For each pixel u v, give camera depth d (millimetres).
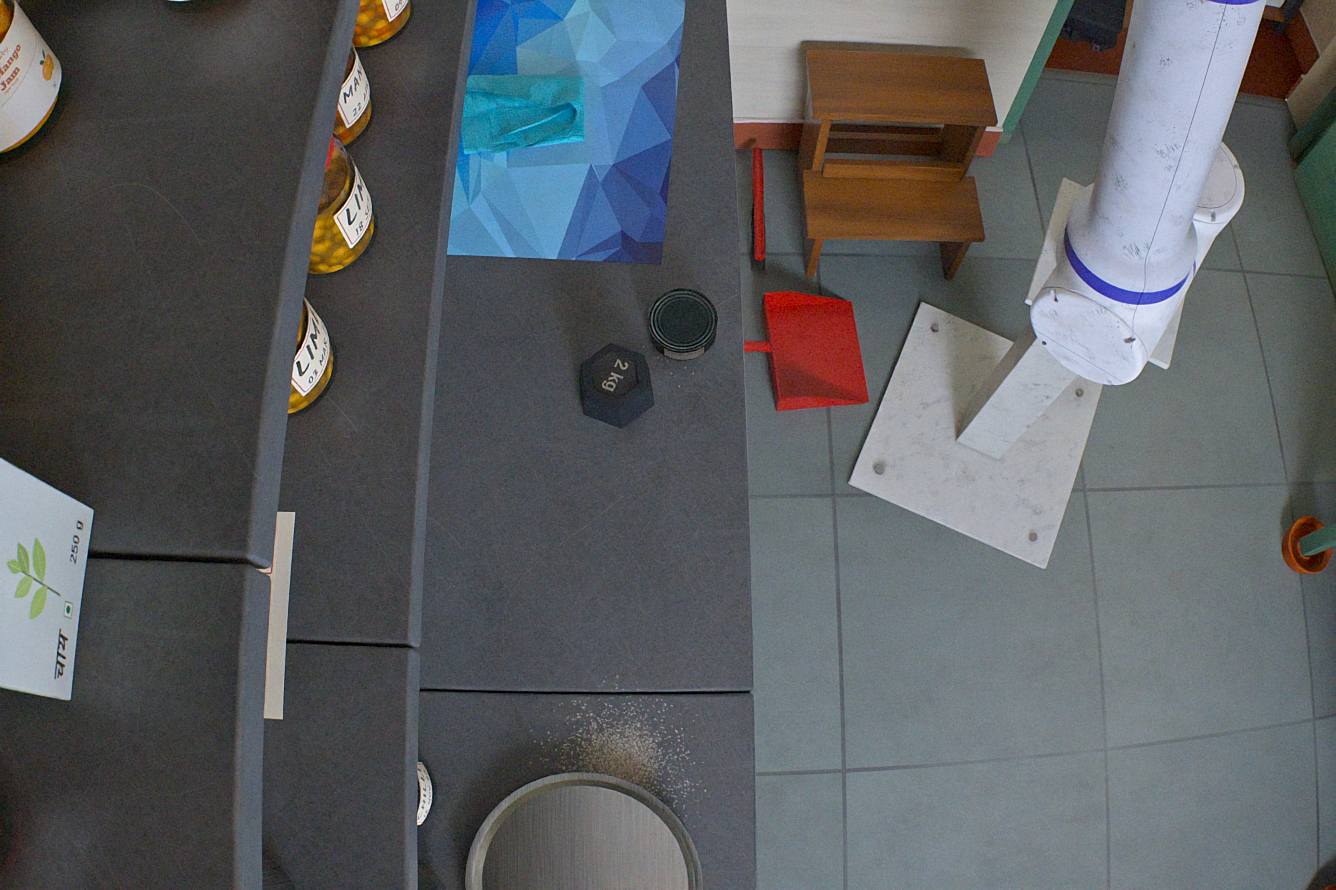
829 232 2020
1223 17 683
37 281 478
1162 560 2005
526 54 1396
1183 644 1944
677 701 1107
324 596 724
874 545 2026
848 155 2328
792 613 1984
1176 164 852
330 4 534
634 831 1056
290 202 488
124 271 478
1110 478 2066
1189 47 725
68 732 401
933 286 2214
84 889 377
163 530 433
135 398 454
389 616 720
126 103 516
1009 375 1731
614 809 1064
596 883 1037
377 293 804
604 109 1360
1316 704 1887
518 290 1271
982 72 1920
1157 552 2011
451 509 1179
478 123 1351
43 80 485
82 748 399
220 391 455
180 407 453
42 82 484
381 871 659
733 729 1096
